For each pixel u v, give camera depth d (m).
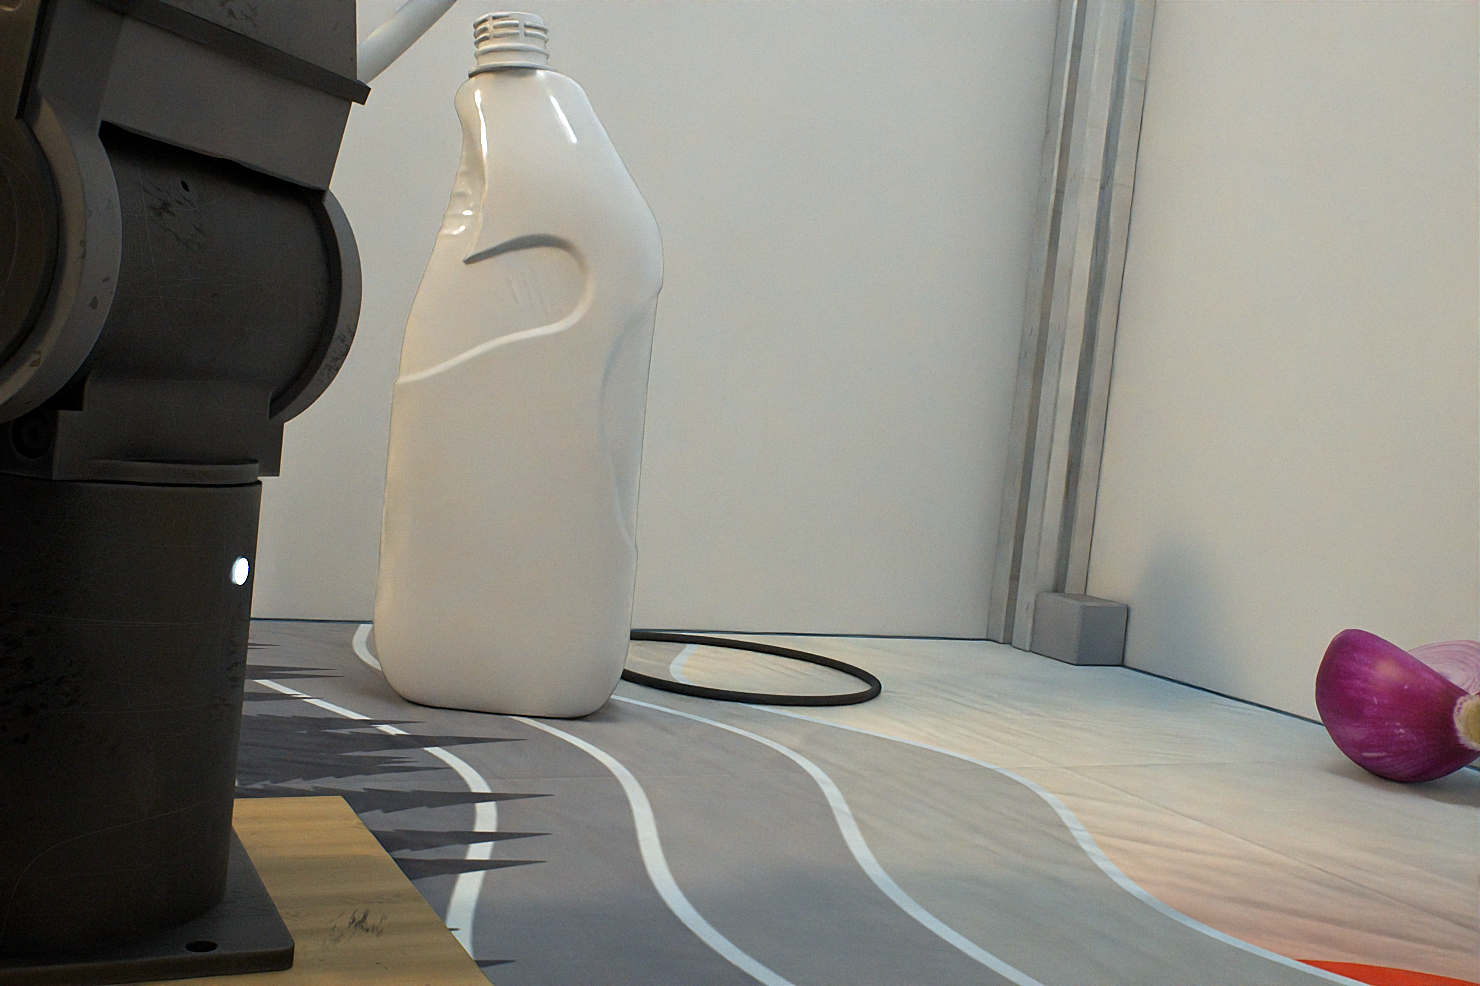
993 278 0.871
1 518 0.246
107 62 0.234
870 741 0.567
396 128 0.701
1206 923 0.386
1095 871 0.423
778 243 0.802
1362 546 0.706
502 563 0.533
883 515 0.851
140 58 0.240
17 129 0.230
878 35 0.818
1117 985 0.334
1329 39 0.745
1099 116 0.845
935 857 0.420
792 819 0.444
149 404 0.261
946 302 0.857
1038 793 0.511
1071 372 0.854
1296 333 0.750
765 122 0.791
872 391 0.839
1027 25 0.865
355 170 0.694
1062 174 0.868
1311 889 0.429
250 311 0.274
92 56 0.233
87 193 0.229
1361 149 0.723
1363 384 0.712
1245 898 0.413
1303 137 0.755
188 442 0.273
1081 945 0.359
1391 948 0.382
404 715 0.527
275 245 0.280
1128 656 0.840
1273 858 0.459
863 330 0.832
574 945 0.323
